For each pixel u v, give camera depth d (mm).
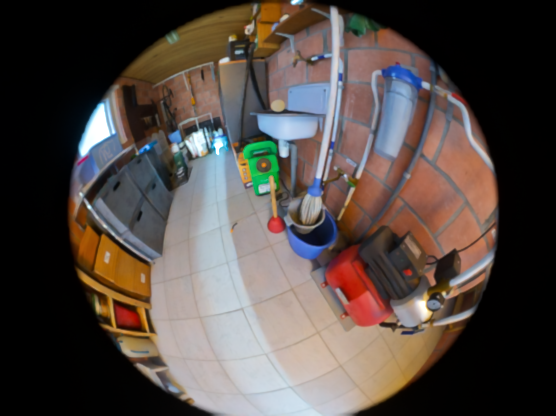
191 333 360
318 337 413
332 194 770
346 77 267
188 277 618
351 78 252
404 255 198
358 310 324
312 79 416
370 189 484
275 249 783
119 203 309
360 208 587
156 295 459
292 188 871
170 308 434
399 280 209
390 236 271
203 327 413
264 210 1005
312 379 206
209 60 839
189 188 1280
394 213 394
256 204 1049
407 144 237
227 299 561
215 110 2130
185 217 970
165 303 445
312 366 280
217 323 451
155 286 505
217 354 303
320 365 278
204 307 505
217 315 486
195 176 1466
